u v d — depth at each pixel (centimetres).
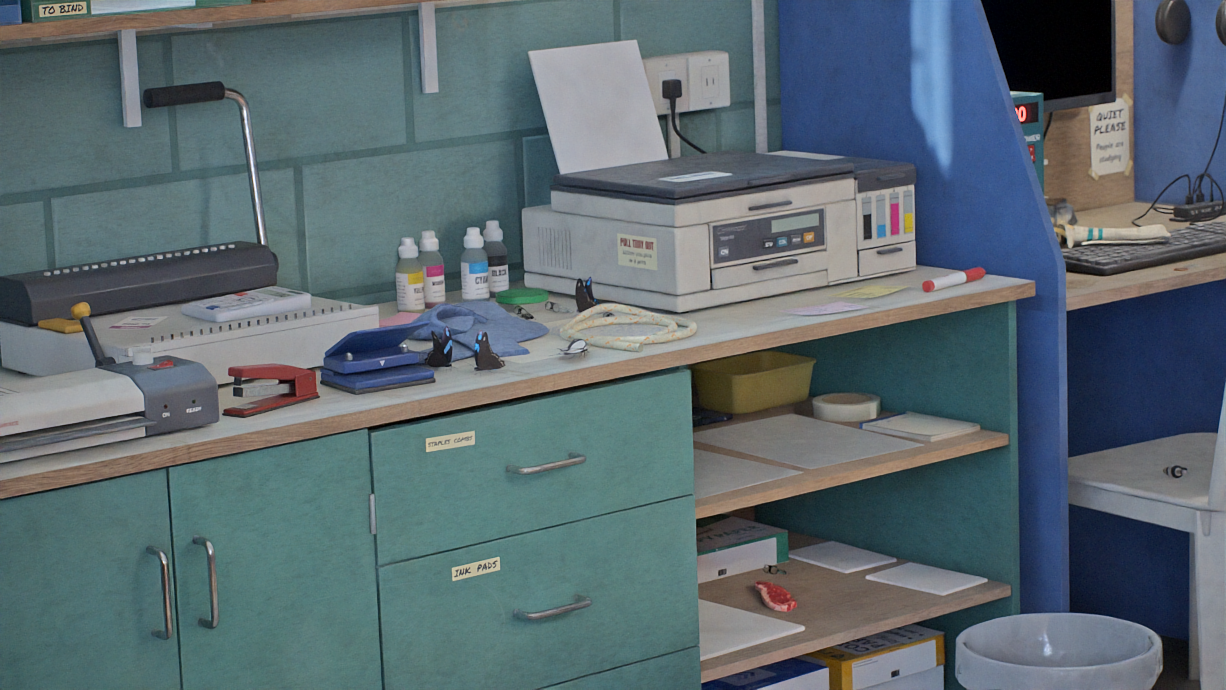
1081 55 513.6
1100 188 534.0
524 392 379.2
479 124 448.5
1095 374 519.8
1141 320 509.8
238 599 357.5
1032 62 506.1
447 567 376.8
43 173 403.2
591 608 392.7
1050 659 437.6
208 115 418.5
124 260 403.0
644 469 395.7
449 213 446.9
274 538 359.7
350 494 366.0
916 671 449.0
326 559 364.9
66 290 391.2
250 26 421.2
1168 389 507.4
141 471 347.6
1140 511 455.1
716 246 421.0
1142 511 454.8
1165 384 507.8
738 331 405.9
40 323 387.6
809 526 480.3
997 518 447.2
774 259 428.4
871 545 469.6
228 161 421.4
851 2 468.3
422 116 441.7
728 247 422.1
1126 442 516.5
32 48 400.1
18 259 402.4
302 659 364.4
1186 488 454.0
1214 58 521.3
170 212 416.3
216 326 384.6
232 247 410.5
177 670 353.2
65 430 344.7
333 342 390.3
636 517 395.8
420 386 376.7
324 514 363.9
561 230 435.6
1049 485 450.4
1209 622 445.1
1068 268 467.6
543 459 384.6
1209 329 498.6
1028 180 444.7
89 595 344.4
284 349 385.4
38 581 340.0
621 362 388.8
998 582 448.7
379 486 368.7
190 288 402.9
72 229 406.9
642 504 396.2
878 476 466.1
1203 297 498.6
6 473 336.4
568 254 435.2
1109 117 533.0
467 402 373.6
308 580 363.6
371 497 367.6
